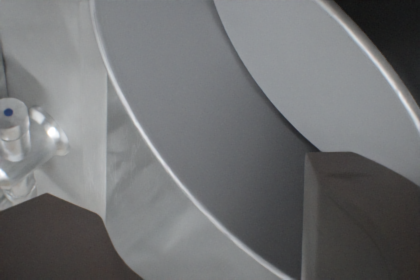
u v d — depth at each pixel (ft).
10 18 2.545
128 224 3.167
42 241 0.665
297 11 1.551
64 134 2.786
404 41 1.115
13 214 0.721
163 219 3.396
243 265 3.434
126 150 2.722
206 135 1.721
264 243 1.656
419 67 1.117
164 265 3.412
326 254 0.740
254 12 1.641
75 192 3.042
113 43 1.589
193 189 1.687
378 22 1.108
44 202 0.734
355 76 1.546
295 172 1.737
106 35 1.569
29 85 2.751
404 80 1.104
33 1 2.371
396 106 1.516
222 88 1.747
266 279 3.415
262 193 1.710
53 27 2.380
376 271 0.664
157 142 1.679
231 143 1.735
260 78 1.757
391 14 1.117
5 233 0.689
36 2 2.361
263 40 1.673
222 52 1.747
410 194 0.696
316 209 0.743
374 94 1.539
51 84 2.624
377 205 0.678
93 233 0.664
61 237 0.666
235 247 3.465
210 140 1.722
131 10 1.584
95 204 2.950
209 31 1.725
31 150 2.752
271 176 1.728
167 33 1.665
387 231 0.641
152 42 1.649
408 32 1.119
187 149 1.701
